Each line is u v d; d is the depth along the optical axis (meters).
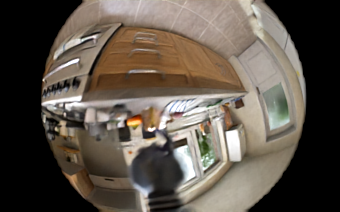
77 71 0.129
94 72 0.202
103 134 0.353
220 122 1.221
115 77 0.250
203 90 0.353
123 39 0.338
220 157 1.043
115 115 0.187
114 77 0.248
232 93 0.526
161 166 0.093
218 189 0.490
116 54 0.288
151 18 0.496
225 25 0.595
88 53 0.171
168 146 0.151
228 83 0.687
